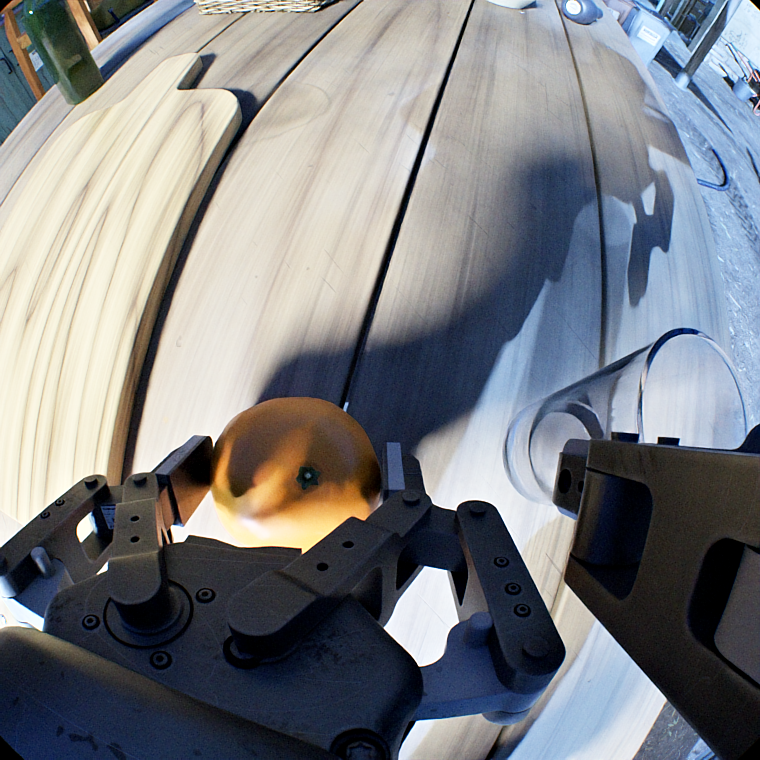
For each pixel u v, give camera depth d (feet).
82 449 0.492
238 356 0.608
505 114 0.808
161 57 0.865
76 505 0.274
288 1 0.886
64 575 0.211
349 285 0.650
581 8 0.999
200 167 0.641
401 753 0.439
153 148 0.656
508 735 0.453
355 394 0.604
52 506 0.262
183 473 0.395
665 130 0.901
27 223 0.600
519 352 0.637
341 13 0.950
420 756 0.437
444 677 0.179
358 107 0.778
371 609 0.284
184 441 0.567
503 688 0.165
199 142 0.660
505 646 0.177
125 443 0.547
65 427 0.498
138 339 0.559
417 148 0.750
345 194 0.701
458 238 0.688
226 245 0.660
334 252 0.665
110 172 0.638
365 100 0.788
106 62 0.887
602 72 0.966
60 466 0.480
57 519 0.246
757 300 3.821
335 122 0.759
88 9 1.627
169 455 0.433
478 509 0.316
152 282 0.575
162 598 0.182
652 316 0.679
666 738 2.139
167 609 0.184
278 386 0.599
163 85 0.728
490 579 0.236
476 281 0.666
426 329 0.637
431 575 0.538
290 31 0.898
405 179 0.720
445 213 0.702
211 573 0.234
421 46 0.888
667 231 0.752
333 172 0.715
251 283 0.642
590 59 0.991
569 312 0.664
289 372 0.606
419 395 0.608
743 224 4.272
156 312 0.604
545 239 0.703
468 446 0.592
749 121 6.151
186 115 0.687
